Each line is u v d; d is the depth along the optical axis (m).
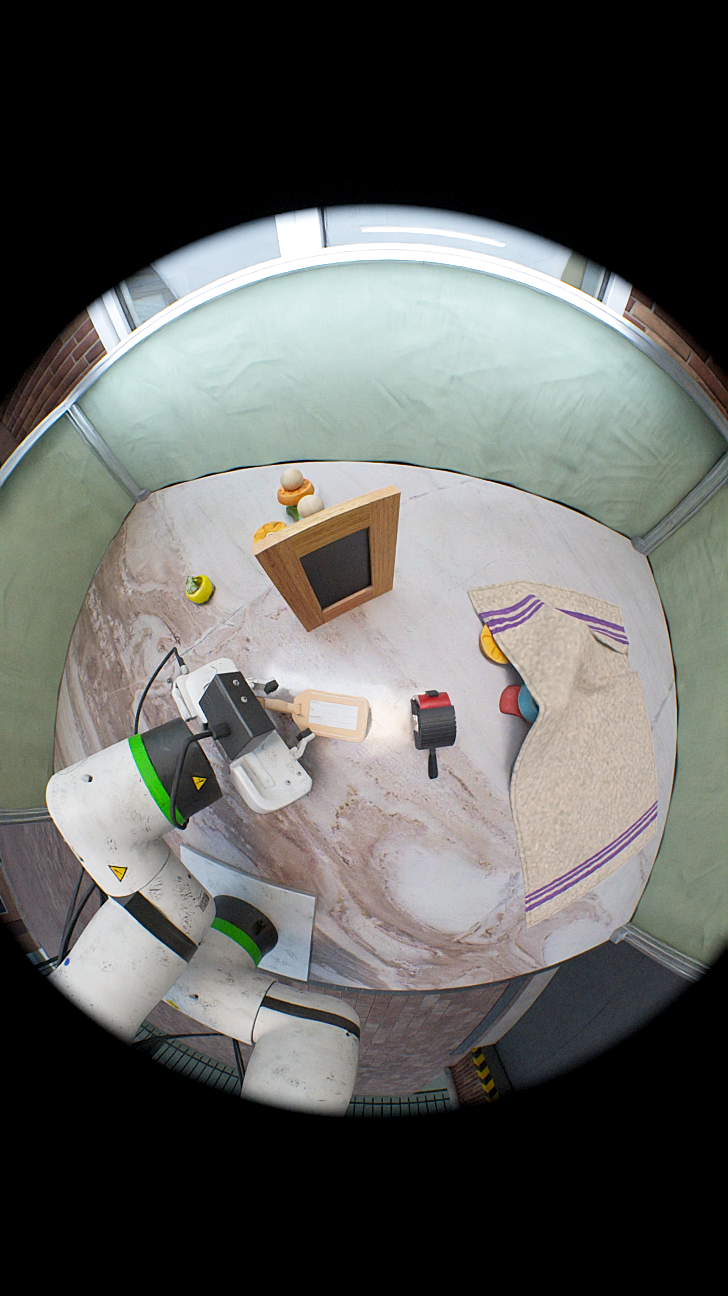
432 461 0.533
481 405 0.344
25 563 0.214
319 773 0.381
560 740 0.365
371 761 0.386
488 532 0.495
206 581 0.433
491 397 0.316
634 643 0.426
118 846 0.106
